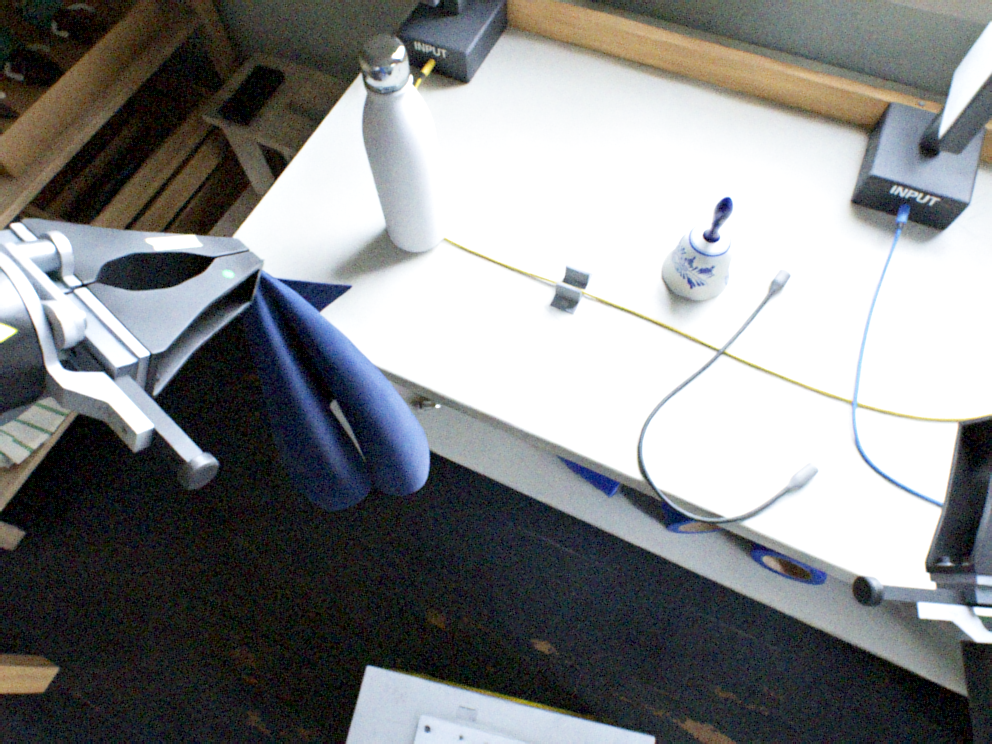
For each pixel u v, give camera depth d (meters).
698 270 0.697
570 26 0.899
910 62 0.857
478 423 1.309
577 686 1.230
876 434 0.656
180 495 1.426
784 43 0.910
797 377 0.686
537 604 1.296
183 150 1.449
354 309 0.747
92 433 1.500
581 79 0.892
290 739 1.212
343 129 0.871
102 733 1.230
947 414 0.662
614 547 1.338
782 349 0.701
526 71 0.904
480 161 0.836
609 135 0.846
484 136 0.854
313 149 0.857
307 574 1.341
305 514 1.396
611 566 1.322
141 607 1.327
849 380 0.682
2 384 0.210
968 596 0.287
